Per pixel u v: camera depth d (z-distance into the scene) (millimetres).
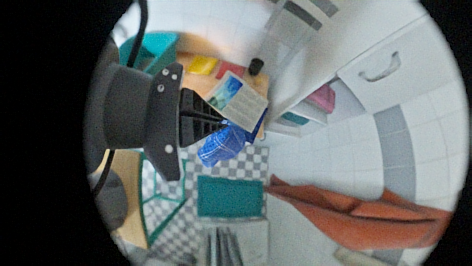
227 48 396
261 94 526
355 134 445
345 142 493
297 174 796
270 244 851
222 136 149
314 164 665
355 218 242
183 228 557
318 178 605
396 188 208
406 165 195
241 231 825
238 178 1071
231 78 430
